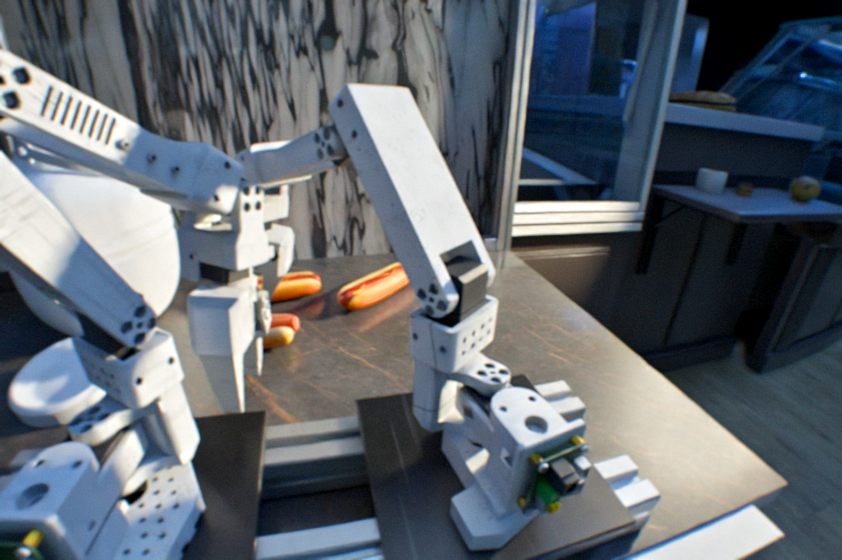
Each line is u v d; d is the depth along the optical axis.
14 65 0.114
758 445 1.156
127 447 0.191
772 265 1.746
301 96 0.601
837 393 1.381
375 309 0.555
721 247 1.338
